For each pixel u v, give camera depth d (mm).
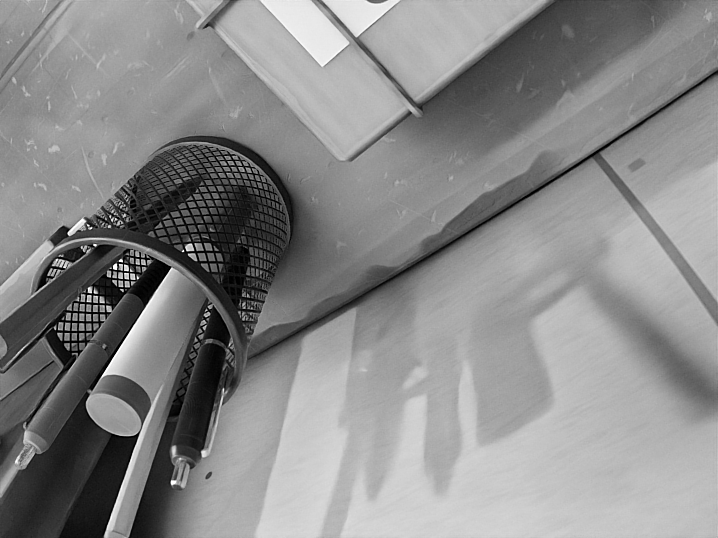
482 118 242
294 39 155
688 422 120
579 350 166
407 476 170
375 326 262
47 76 249
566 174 256
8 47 244
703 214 173
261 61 158
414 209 262
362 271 279
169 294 183
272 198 263
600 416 141
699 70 222
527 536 124
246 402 282
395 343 240
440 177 255
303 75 159
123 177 268
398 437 189
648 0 213
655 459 118
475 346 203
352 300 289
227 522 205
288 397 259
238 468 234
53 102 255
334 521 172
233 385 187
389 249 272
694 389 126
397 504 162
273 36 155
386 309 268
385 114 162
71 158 267
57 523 183
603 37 222
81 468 209
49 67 247
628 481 119
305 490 195
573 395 154
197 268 173
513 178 252
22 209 282
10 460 200
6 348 118
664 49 221
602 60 226
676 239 173
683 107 230
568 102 235
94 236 168
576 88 232
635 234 191
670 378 134
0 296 288
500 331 200
